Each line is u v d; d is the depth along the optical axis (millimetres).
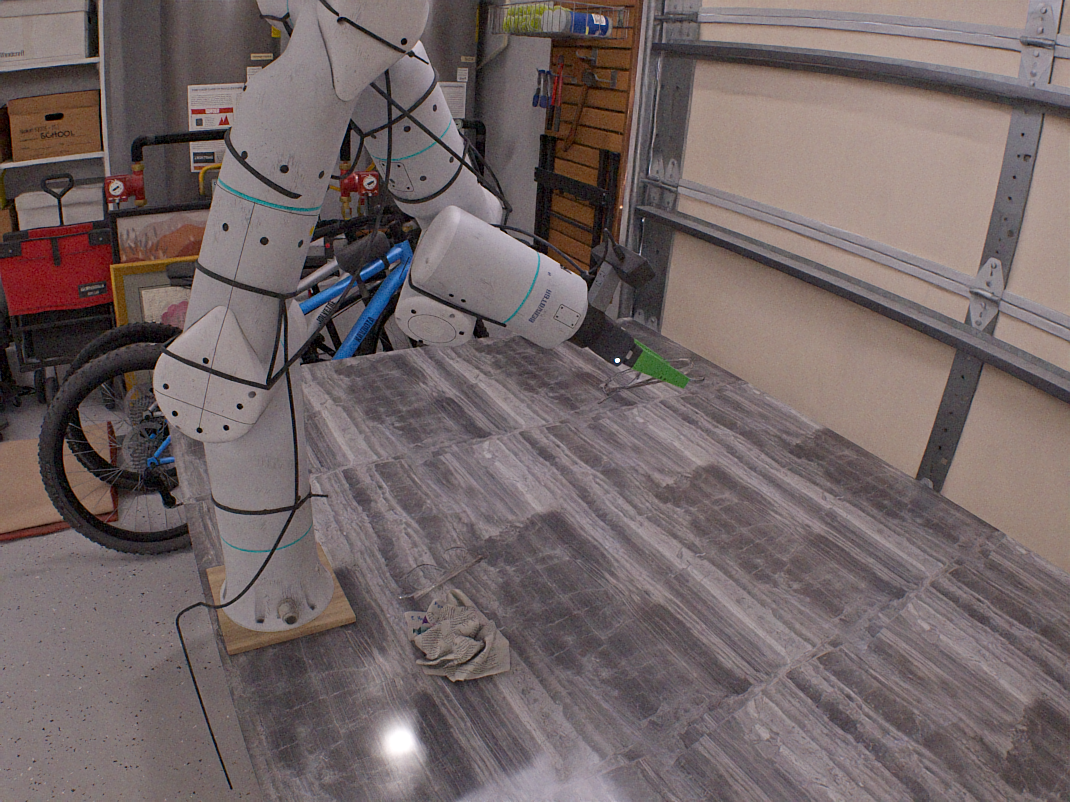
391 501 1191
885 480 1358
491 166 3515
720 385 1723
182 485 1173
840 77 1589
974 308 1377
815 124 1690
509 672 871
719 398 1654
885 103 1492
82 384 1751
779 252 1866
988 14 1206
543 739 779
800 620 983
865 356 1678
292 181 609
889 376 1621
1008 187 1254
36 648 1602
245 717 760
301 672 836
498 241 791
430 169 783
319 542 1074
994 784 703
